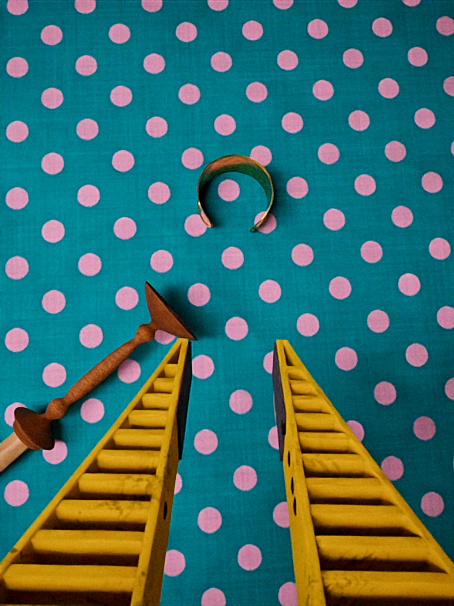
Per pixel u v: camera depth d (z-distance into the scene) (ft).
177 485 1.284
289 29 1.473
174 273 1.360
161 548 0.406
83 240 1.362
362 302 1.370
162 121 1.418
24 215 1.365
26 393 1.300
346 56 1.469
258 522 1.280
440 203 1.418
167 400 0.521
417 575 0.343
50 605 0.354
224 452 1.300
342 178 1.416
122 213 1.377
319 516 0.391
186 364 0.583
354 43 1.476
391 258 1.390
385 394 1.338
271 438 1.310
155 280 1.355
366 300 1.371
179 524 1.272
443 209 1.416
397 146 1.437
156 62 1.442
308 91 1.449
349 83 1.457
